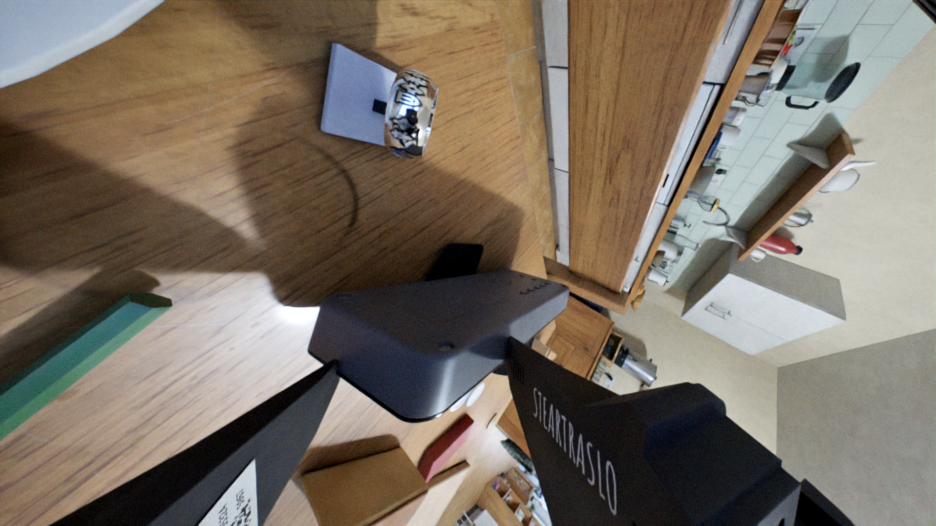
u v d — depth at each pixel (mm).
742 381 2417
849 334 1750
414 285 130
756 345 1949
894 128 994
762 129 1242
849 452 1541
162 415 76
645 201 208
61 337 57
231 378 87
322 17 72
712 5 110
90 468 68
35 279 52
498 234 199
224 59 61
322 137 83
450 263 158
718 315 1915
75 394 62
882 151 1056
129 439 72
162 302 64
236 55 62
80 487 68
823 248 1462
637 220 228
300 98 75
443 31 103
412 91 61
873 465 1398
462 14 106
